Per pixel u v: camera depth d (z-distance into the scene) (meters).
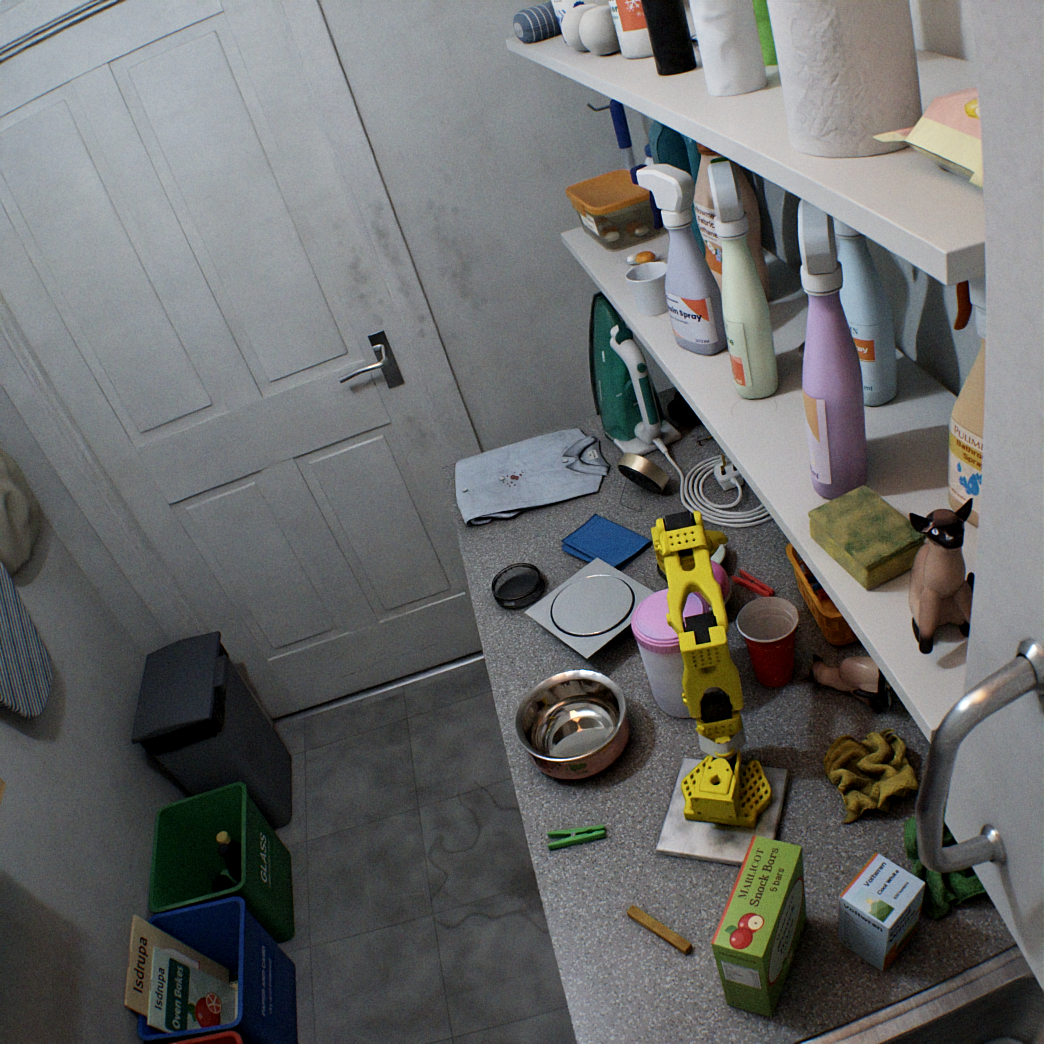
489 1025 1.739
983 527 0.292
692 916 0.925
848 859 0.921
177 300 1.894
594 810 1.075
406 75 1.669
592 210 1.361
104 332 1.899
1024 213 0.207
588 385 2.157
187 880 2.059
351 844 2.227
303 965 1.966
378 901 2.067
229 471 2.164
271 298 1.941
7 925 1.361
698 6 0.640
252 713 2.327
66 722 1.848
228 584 2.366
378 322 2.023
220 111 1.685
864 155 0.490
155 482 2.139
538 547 1.517
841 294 0.848
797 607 1.242
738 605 1.280
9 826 1.496
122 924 1.738
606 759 1.094
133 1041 1.566
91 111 1.618
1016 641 0.291
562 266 1.970
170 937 1.836
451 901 2.017
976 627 0.321
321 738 2.563
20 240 1.736
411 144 1.752
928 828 0.318
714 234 1.091
